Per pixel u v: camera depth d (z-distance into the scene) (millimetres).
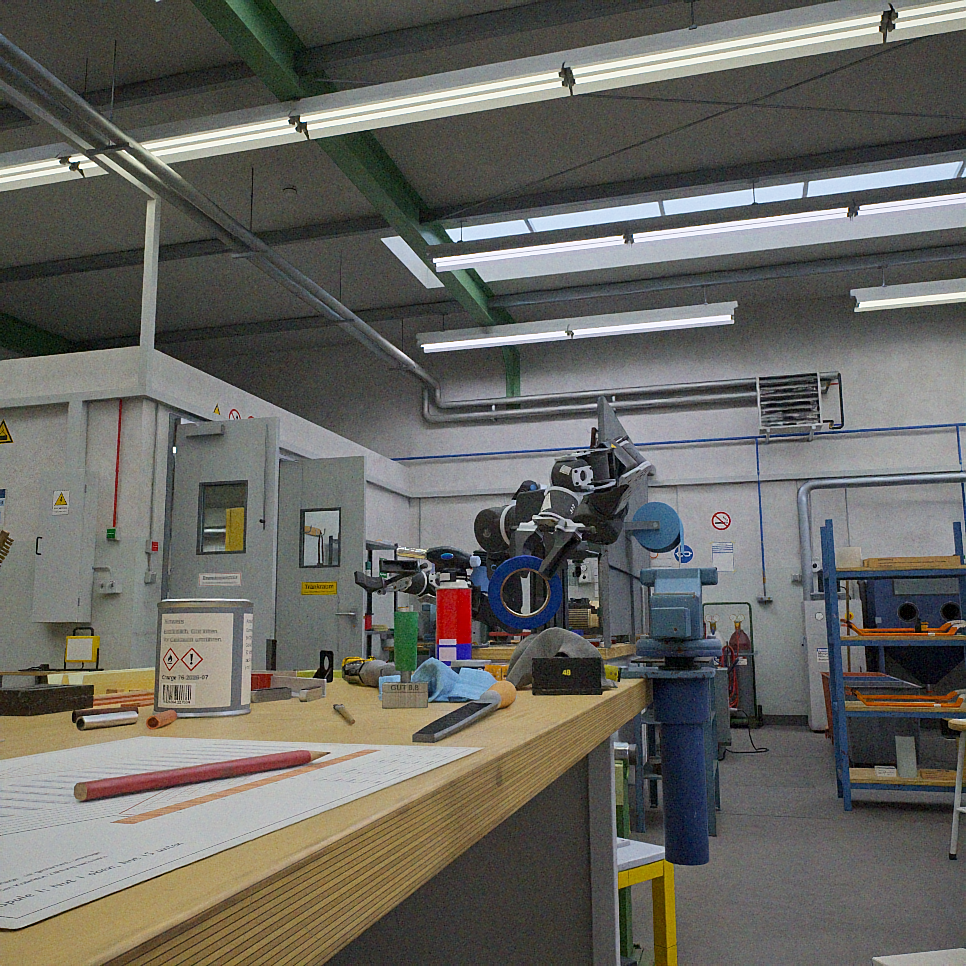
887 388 8914
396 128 6051
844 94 5703
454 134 6130
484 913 1554
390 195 6608
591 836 1501
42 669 5356
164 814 431
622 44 4657
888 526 8731
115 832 393
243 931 311
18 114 5726
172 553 5844
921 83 5593
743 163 6543
